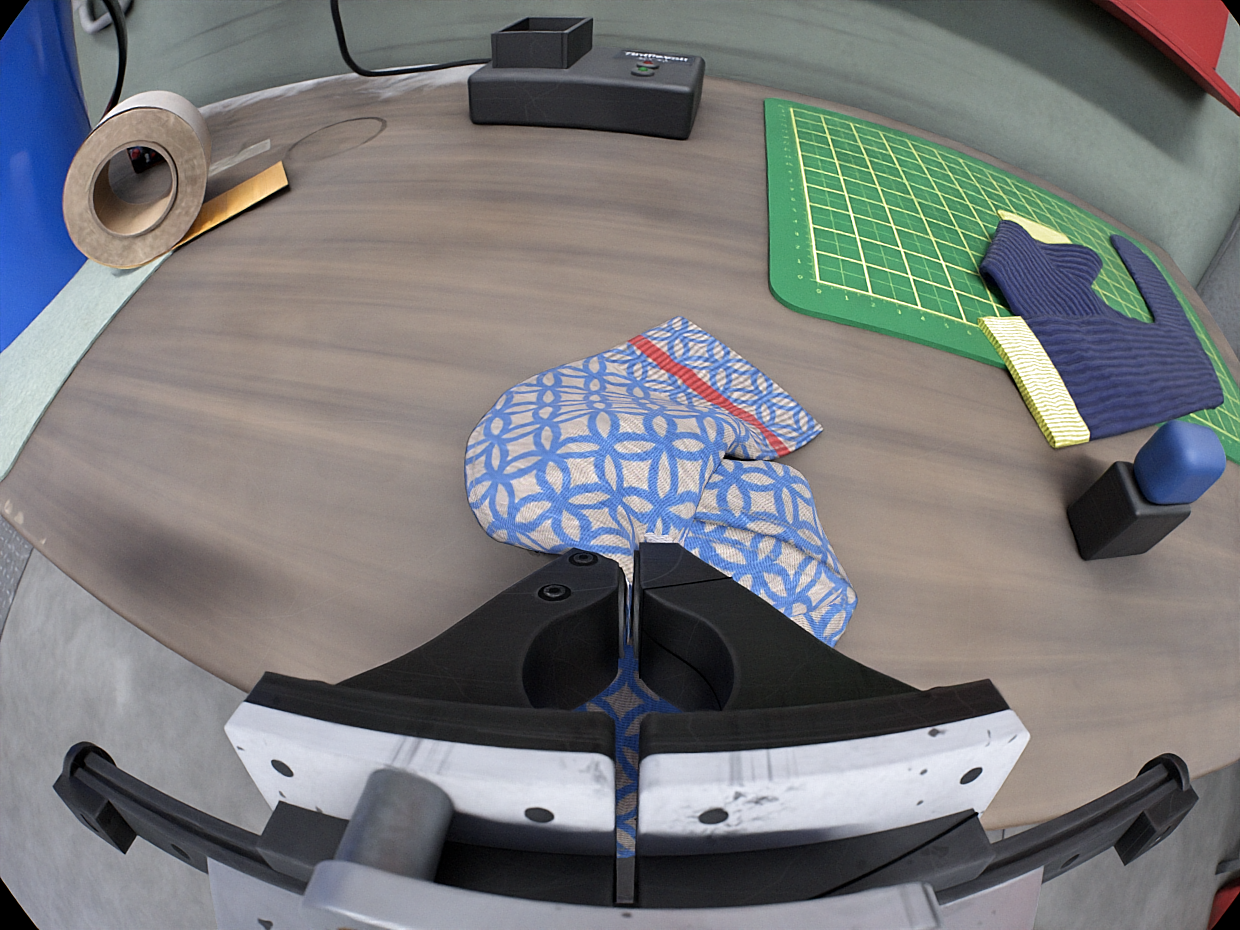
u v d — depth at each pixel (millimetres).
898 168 324
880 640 142
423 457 170
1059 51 289
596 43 422
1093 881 639
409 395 185
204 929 551
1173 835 633
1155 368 215
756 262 239
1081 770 112
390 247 237
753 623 86
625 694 130
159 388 183
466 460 145
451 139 313
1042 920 616
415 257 232
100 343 201
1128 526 134
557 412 148
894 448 182
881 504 168
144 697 829
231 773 785
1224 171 265
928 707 50
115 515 147
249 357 194
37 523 138
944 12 312
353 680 67
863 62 382
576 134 317
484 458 141
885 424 188
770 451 166
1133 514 131
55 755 658
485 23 412
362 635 136
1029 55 309
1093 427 191
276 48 424
